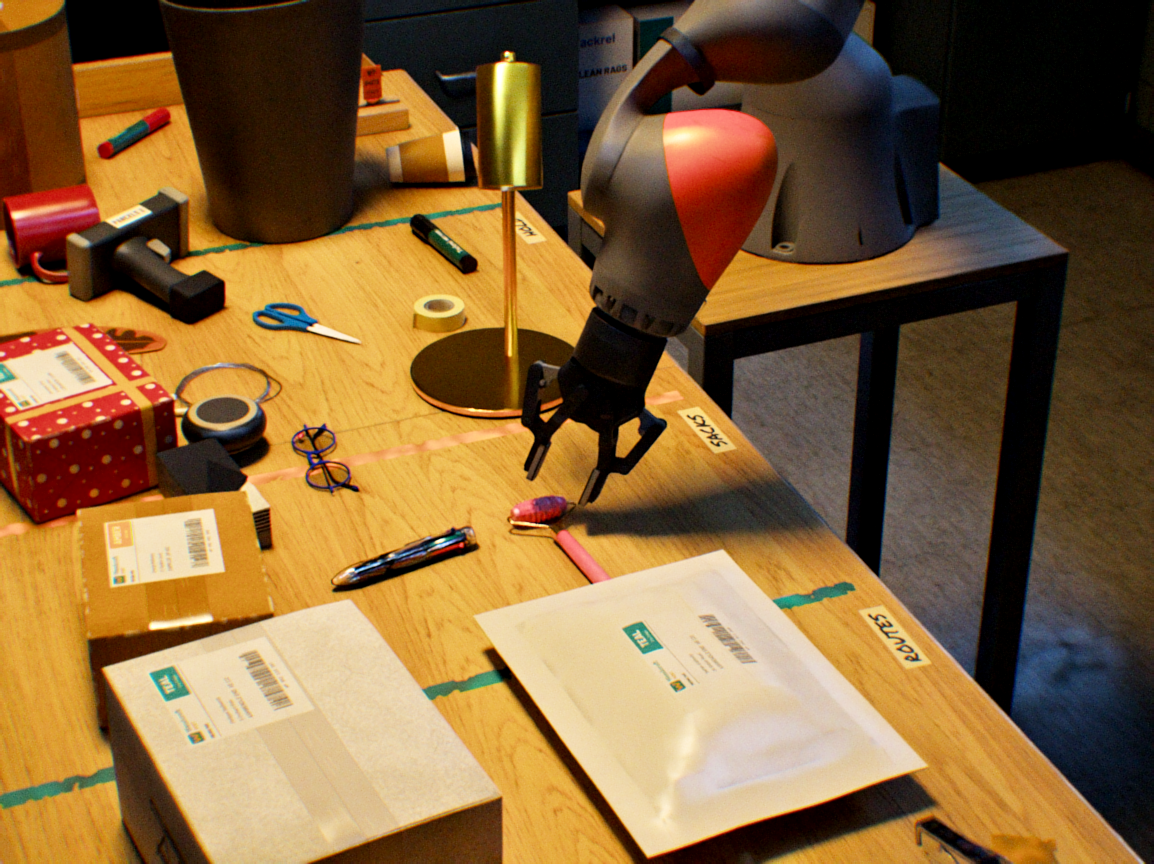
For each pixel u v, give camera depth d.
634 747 1.621
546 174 4.306
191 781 1.436
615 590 1.818
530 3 4.118
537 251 2.486
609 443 1.918
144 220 2.392
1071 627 3.309
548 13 4.142
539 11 4.133
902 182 2.447
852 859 1.573
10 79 2.460
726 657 1.679
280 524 1.974
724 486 2.030
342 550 1.936
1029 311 2.457
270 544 1.942
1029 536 2.612
